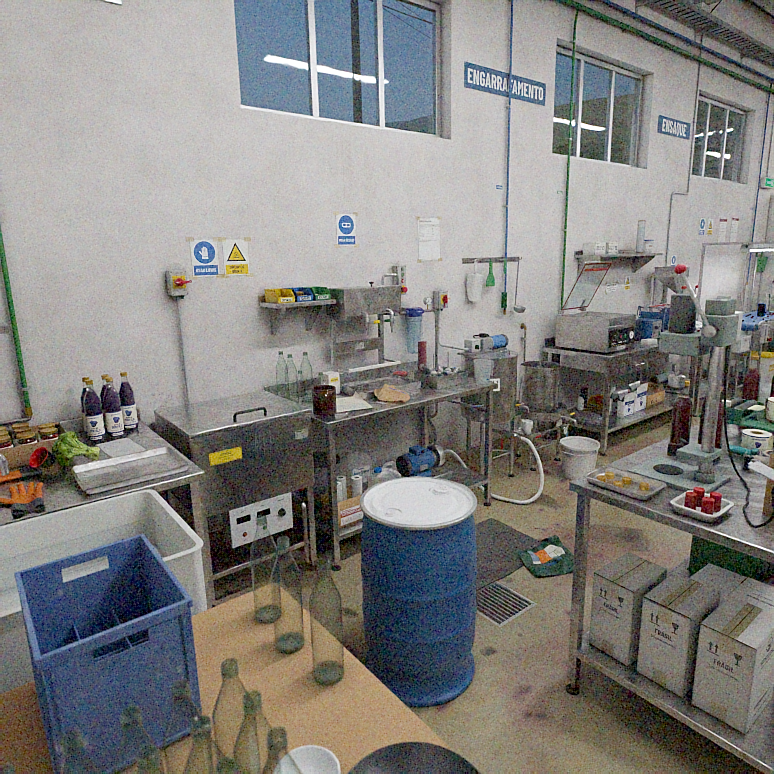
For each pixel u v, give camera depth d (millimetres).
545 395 4305
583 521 2009
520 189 4534
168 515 1833
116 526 1958
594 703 2122
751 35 6644
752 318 6660
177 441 2664
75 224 2634
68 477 2197
